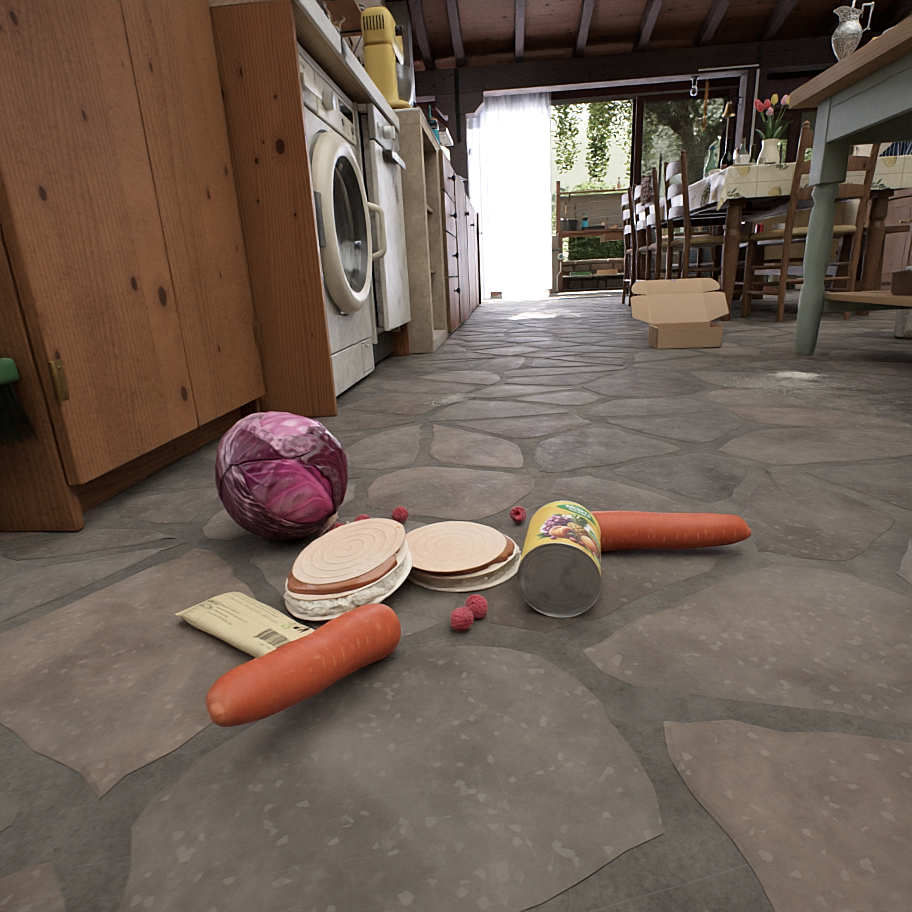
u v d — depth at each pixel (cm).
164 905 30.2
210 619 52.8
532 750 38.8
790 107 180.3
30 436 74.7
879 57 138.2
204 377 107.8
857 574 58.6
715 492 81.0
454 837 33.1
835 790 34.8
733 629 50.6
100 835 34.5
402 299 217.7
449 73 573.9
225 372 115.8
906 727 39.4
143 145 91.0
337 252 139.9
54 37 73.4
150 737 41.6
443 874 31.1
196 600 59.6
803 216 624.8
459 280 354.9
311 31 128.7
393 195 204.3
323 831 33.9
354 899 30.0
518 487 86.5
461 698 43.9
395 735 40.7
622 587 58.1
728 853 31.6
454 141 591.7
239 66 117.9
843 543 64.7
